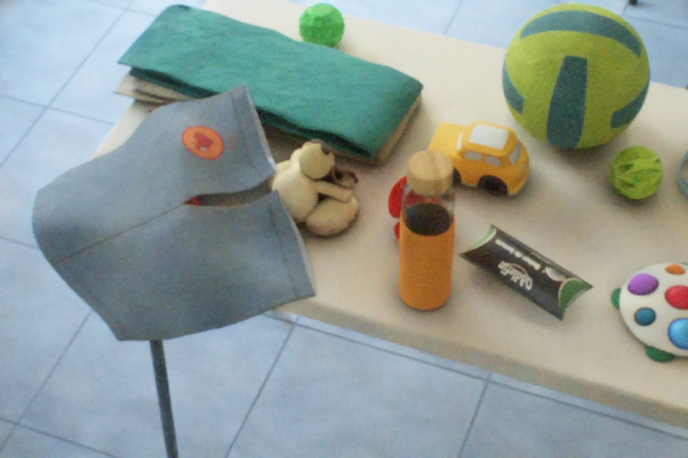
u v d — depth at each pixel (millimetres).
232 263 1683
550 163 1815
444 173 1470
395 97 1819
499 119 1881
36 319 2582
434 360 2491
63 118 3004
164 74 1866
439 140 1772
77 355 2517
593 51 1693
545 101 1717
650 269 1648
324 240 1720
